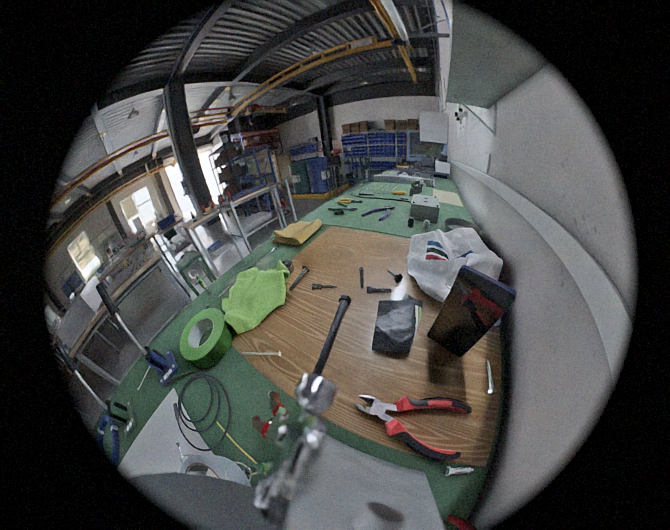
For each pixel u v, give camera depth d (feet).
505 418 0.398
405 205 2.596
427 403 0.545
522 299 0.690
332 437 0.532
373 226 2.043
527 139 0.501
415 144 7.853
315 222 2.026
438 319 0.745
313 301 1.201
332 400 0.250
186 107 6.025
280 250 1.842
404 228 1.935
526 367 0.450
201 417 0.539
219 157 9.756
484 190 1.668
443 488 0.233
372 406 0.603
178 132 6.887
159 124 7.735
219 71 6.248
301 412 0.207
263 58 6.182
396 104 16.876
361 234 1.899
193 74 4.566
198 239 4.684
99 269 10.110
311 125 25.014
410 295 1.136
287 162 18.093
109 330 3.602
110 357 2.419
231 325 0.978
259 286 1.309
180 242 8.533
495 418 0.404
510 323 0.764
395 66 9.790
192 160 9.316
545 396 0.234
